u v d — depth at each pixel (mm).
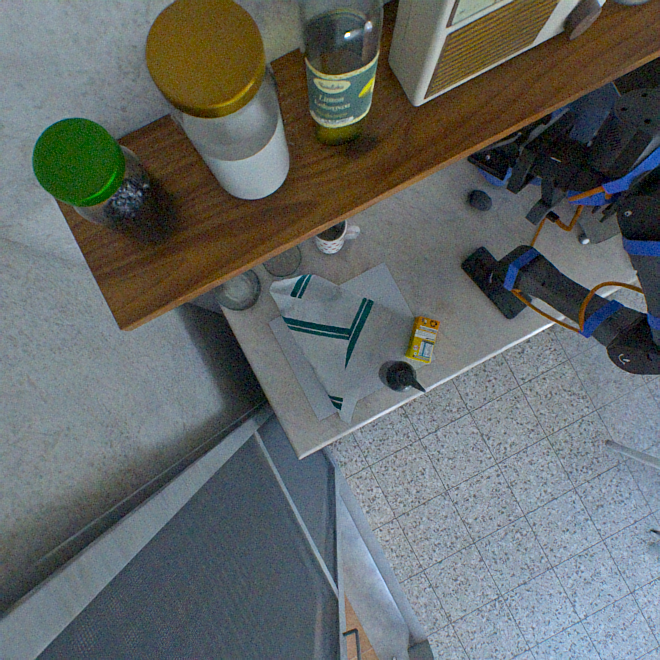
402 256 803
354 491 1649
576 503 1647
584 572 1635
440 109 365
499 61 352
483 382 1669
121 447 426
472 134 364
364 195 361
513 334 796
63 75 284
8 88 274
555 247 804
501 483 1651
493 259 792
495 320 798
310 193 361
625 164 372
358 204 361
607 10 369
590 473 1653
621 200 401
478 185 810
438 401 1665
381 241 805
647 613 1628
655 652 1621
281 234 360
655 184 387
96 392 432
